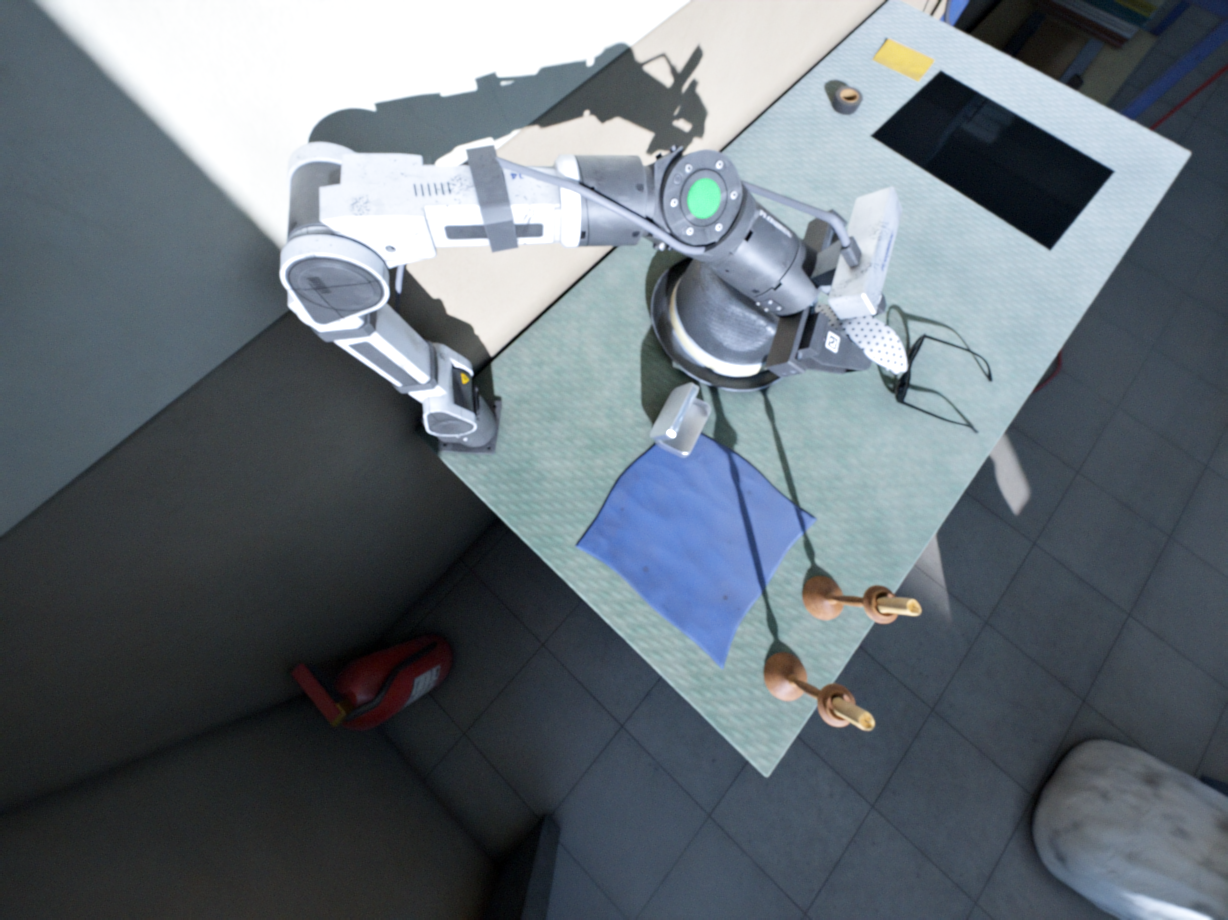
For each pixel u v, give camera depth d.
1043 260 0.782
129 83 0.242
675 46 0.564
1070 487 1.473
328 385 0.502
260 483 0.523
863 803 1.216
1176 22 2.150
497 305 0.649
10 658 0.423
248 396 0.432
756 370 0.698
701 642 0.600
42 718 0.506
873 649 1.329
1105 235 0.798
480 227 0.289
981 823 1.201
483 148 0.282
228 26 0.256
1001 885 1.161
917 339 0.719
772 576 0.626
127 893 0.594
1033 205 0.818
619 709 1.283
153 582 0.498
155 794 0.712
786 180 0.834
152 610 0.526
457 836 1.156
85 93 0.233
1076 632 1.342
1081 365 1.604
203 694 0.751
